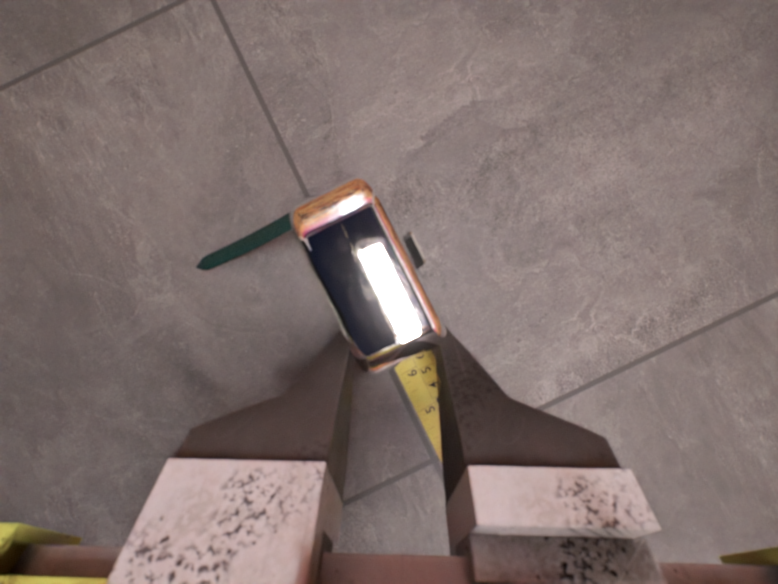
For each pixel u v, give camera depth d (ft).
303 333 0.571
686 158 0.570
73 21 0.585
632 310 0.566
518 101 0.575
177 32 0.583
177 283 0.574
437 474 0.564
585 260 0.569
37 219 0.579
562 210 0.571
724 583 0.218
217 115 0.579
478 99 0.576
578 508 0.209
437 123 0.576
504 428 0.259
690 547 0.558
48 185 0.580
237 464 0.230
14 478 0.570
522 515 0.206
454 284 0.570
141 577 0.184
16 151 0.581
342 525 0.564
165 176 0.578
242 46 0.581
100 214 0.578
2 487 0.570
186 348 0.572
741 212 0.568
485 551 0.218
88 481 0.569
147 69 0.582
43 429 0.572
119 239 0.577
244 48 0.581
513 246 0.570
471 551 0.218
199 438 0.252
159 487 0.219
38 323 0.575
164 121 0.580
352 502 0.564
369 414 0.567
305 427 0.259
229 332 0.572
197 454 0.243
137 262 0.576
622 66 0.575
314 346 0.570
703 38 0.574
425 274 0.571
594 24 0.576
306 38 0.581
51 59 0.584
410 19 0.580
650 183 0.570
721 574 0.221
